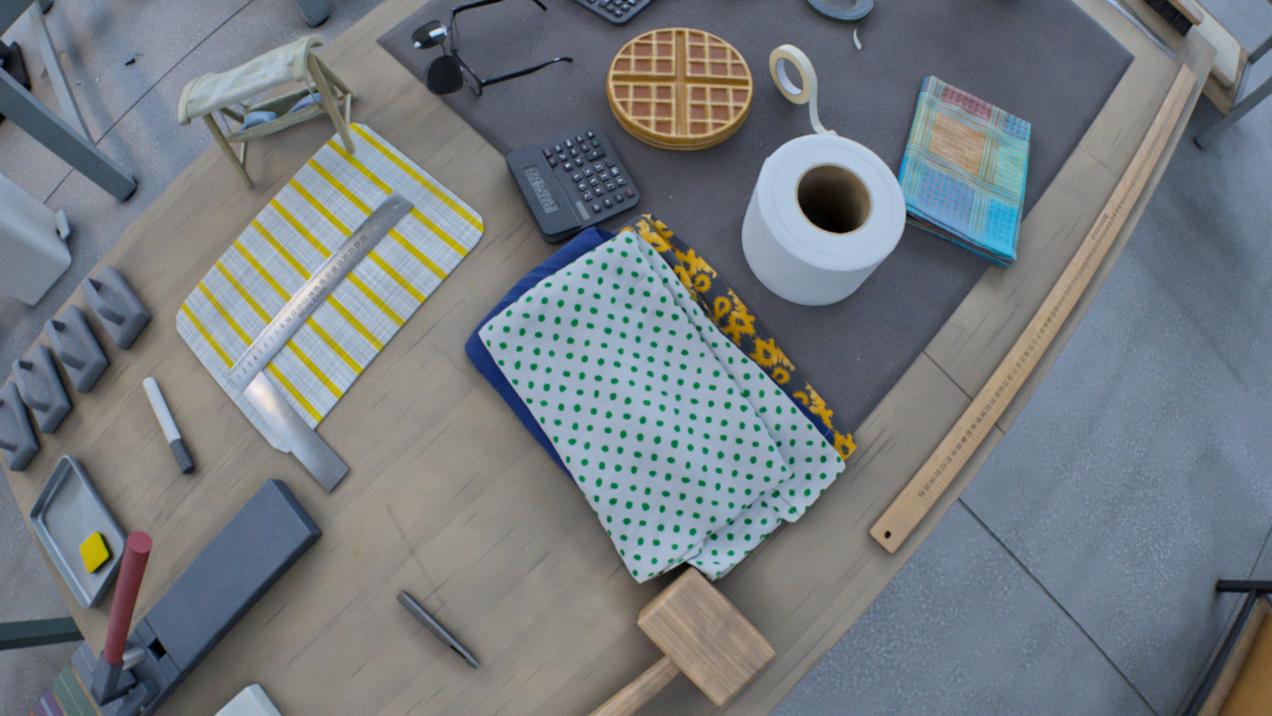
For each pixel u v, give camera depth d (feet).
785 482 2.050
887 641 4.691
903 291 2.267
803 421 2.033
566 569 2.021
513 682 1.925
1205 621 4.641
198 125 5.827
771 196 1.968
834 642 1.968
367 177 2.357
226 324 2.203
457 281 2.258
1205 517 4.906
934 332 2.230
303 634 1.940
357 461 2.094
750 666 1.771
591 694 1.921
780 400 2.042
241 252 2.277
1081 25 2.670
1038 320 2.231
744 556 1.999
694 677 1.771
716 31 2.550
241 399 2.132
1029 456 5.066
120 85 6.026
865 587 2.013
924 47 2.565
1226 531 4.864
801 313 2.240
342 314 2.217
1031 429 5.125
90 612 1.906
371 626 1.957
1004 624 4.709
